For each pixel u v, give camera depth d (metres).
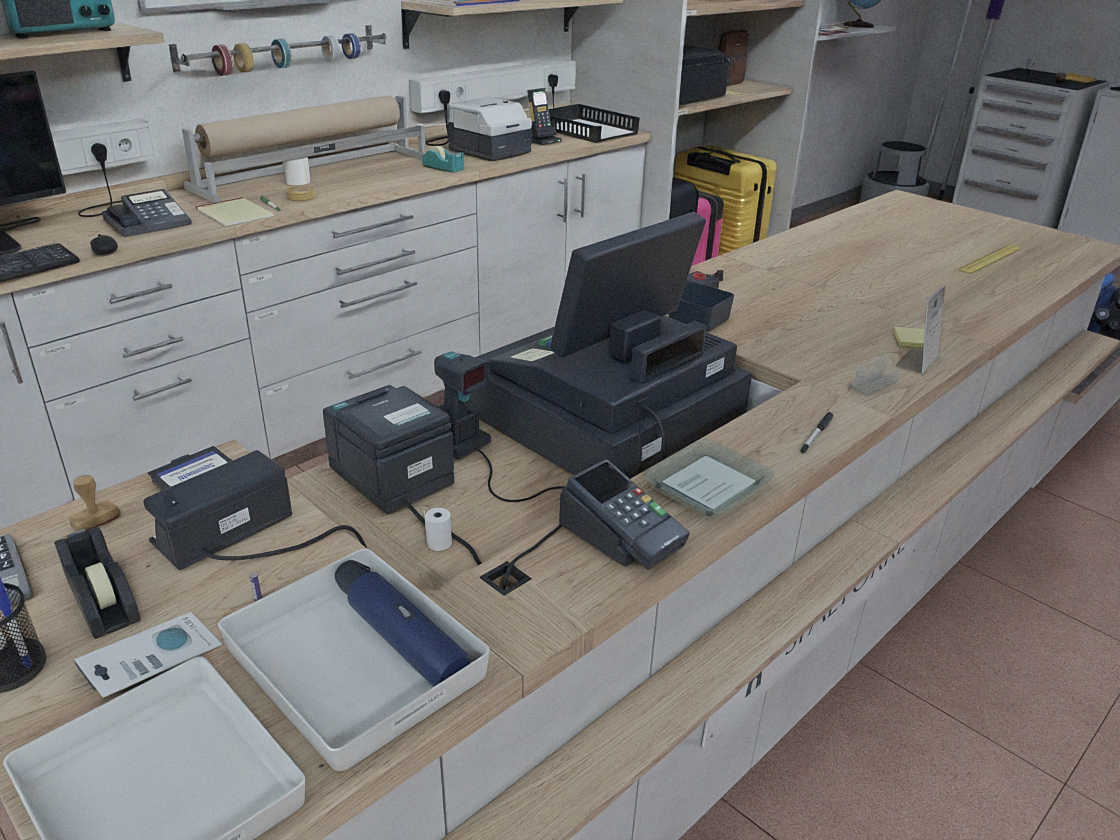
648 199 3.727
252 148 2.790
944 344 1.870
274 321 2.732
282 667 1.048
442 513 1.427
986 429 2.052
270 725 0.978
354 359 3.006
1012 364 2.162
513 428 1.714
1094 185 5.059
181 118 2.736
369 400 1.559
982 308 2.045
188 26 2.645
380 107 3.043
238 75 2.810
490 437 1.709
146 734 0.958
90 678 1.004
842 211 2.667
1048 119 5.001
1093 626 2.455
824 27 4.845
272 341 2.754
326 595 1.155
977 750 2.085
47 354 2.288
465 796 1.133
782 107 4.200
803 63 4.045
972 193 5.458
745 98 3.903
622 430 1.568
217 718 0.980
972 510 2.429
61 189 2.373
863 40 5.354
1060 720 2.164
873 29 4.843
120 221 2.421
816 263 2.273
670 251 1.643
